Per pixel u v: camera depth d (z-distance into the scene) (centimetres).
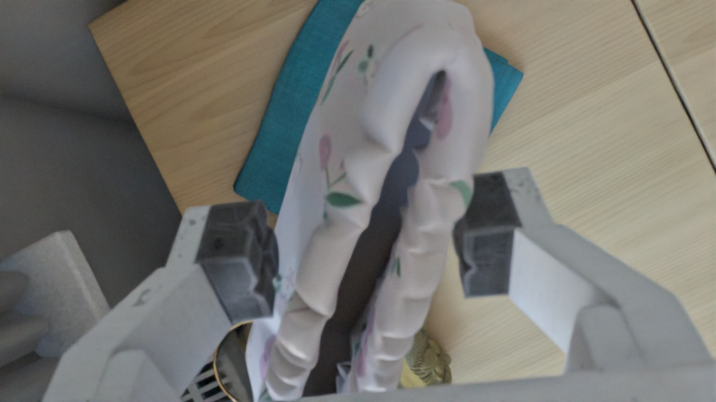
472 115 6.9
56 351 37.1
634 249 46.6
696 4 45.3
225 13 48.2
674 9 45.4
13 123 58.2
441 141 7.5
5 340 31.5
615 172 46.4
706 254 46.2
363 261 19.1
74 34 53.9
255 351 14.0
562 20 46.1
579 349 6.8
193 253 8.9
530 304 8.9
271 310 9.8
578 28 46.0
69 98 67.9
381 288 9.6
